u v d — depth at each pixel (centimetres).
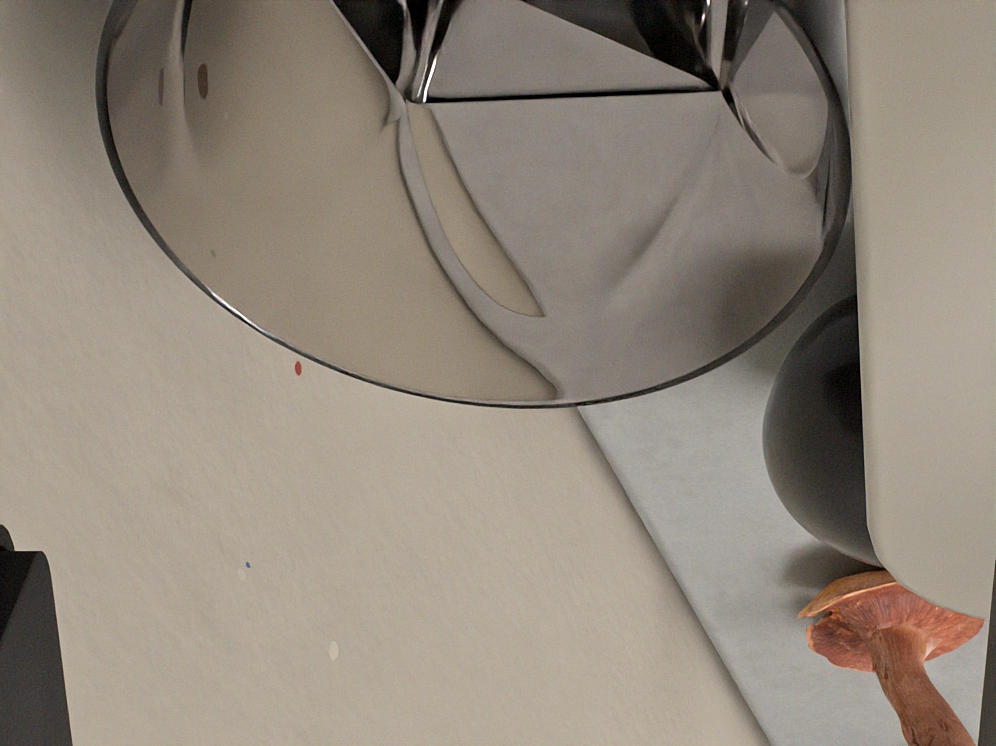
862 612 44.2
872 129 12.6
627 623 44.7
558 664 40.9
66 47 28.4
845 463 35.2
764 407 41.4
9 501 25.8
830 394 35.5
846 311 36.4
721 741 49.2
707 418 41.9
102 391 28.0
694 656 48.3
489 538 38.8
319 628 32.4
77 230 28.0
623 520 45.4
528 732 39.1
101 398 27.9
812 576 45.4
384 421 35.5
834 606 44.7
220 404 30.7
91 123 28.7
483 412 39.4
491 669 38.0
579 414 43.9
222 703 29.5
